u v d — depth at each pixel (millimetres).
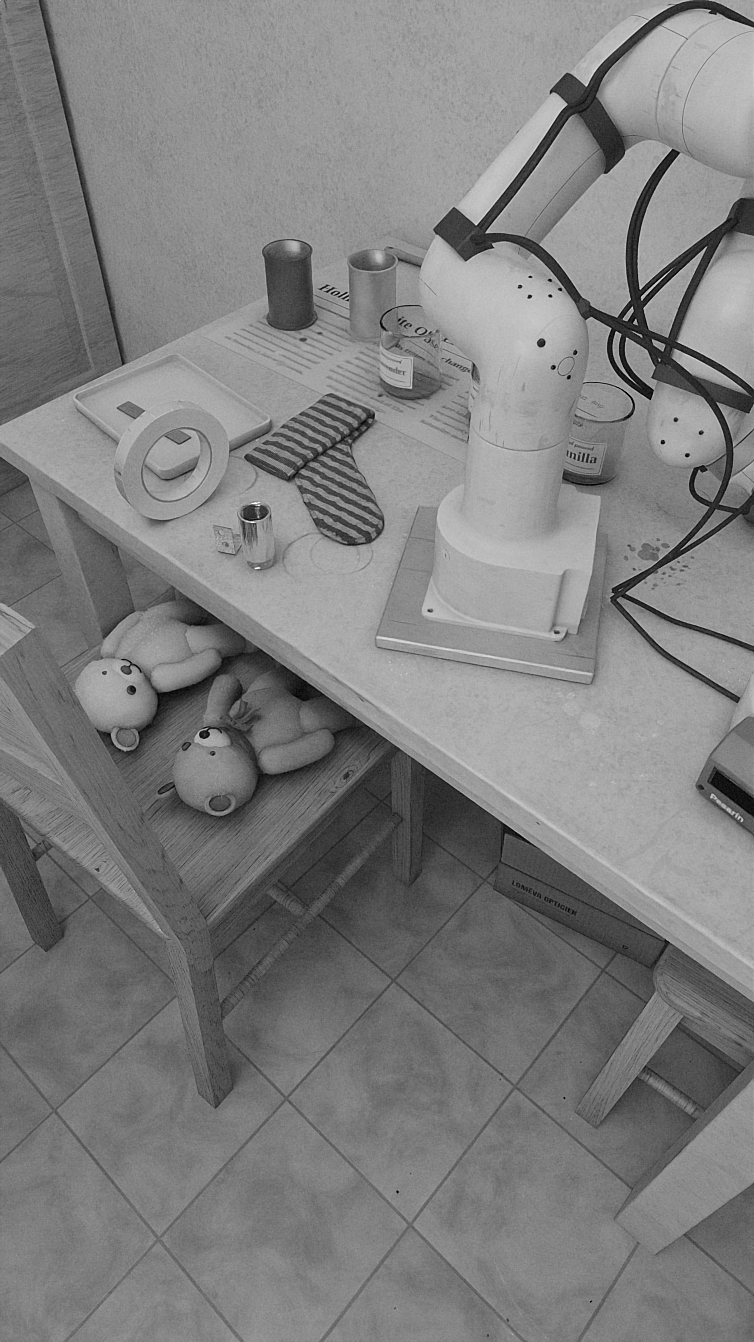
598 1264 1135
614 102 655
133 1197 1187
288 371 1119
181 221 1731
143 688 1081
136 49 1549
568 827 688
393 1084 1278
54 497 1065
